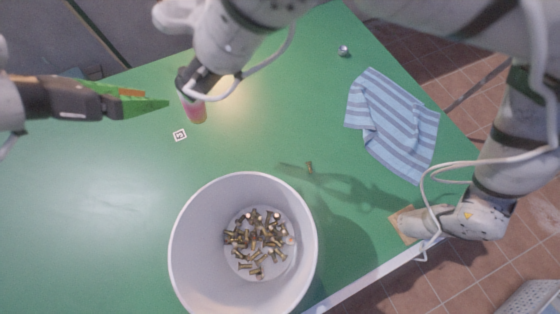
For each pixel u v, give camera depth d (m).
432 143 0.880
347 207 0.786
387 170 0.839
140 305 0.676
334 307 1.335
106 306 0.675
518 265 1.418
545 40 0.150
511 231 1.497
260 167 0.845
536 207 1.557
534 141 0.276
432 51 2.121
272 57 0.281
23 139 0.894
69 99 0.260
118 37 1.431
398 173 0.833
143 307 0.674
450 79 1.991
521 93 0.251
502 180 0.338
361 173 0.834
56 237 0.751
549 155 0.284
